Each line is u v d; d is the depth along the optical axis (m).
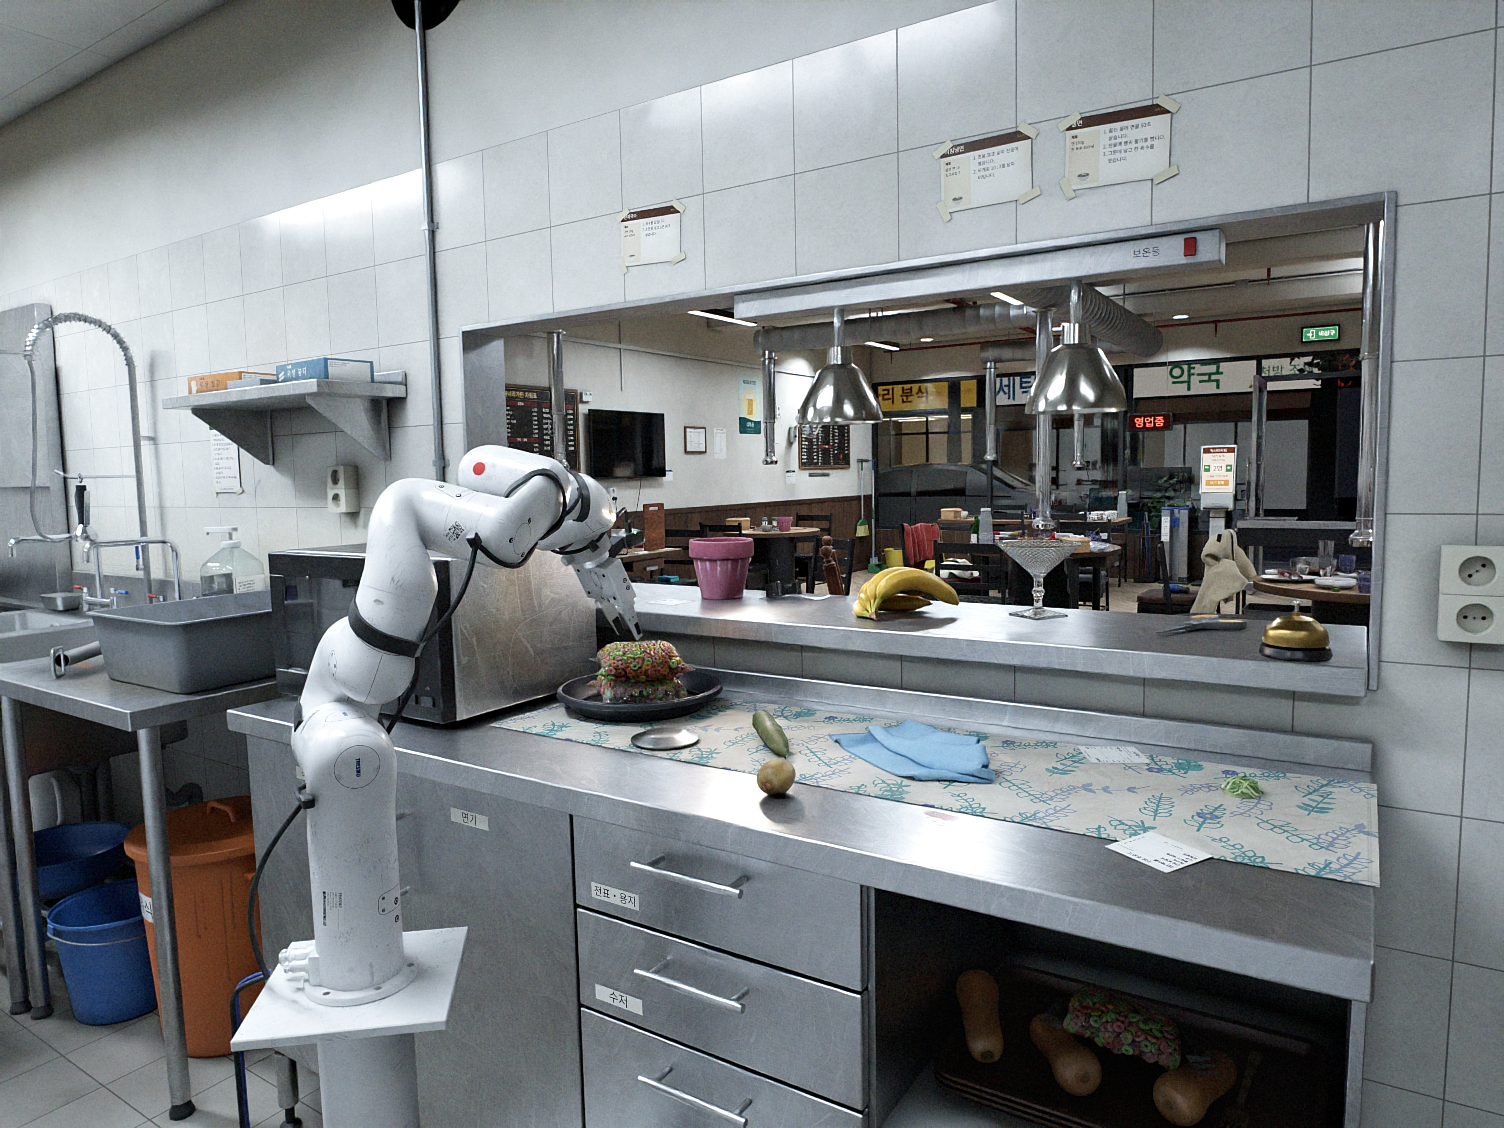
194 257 2.803
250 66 2.570
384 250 2.328
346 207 2.395
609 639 2.036
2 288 3.563
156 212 2.901
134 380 2.968
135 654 1.973
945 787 1.260
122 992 2.230
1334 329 9.288
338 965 1.059
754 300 1.790
